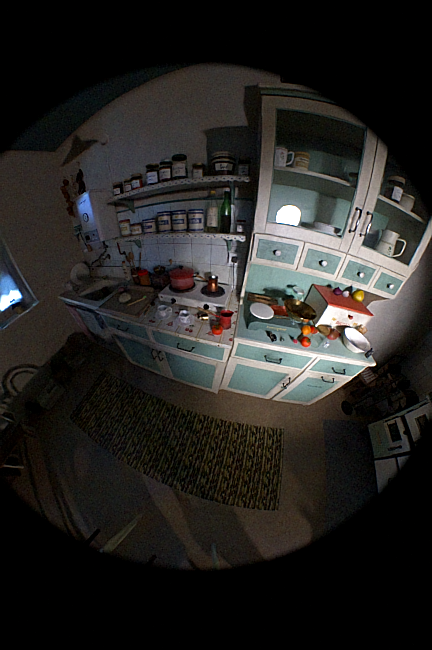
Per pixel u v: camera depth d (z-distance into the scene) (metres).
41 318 1.014
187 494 0.576
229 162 0.447
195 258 0.995
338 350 0.551
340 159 0.297
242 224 0.741
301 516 0.332
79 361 1.364
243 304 0.898
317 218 0.548
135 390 1.232
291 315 0.571
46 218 0.808
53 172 0.650
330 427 0.794
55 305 1.154
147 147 0.546
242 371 0.891
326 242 0.414
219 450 0.826
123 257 1.195
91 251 1.270
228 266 0.953
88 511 0.360
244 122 0.354
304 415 0.947
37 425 0.756
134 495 0.536
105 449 0.772
